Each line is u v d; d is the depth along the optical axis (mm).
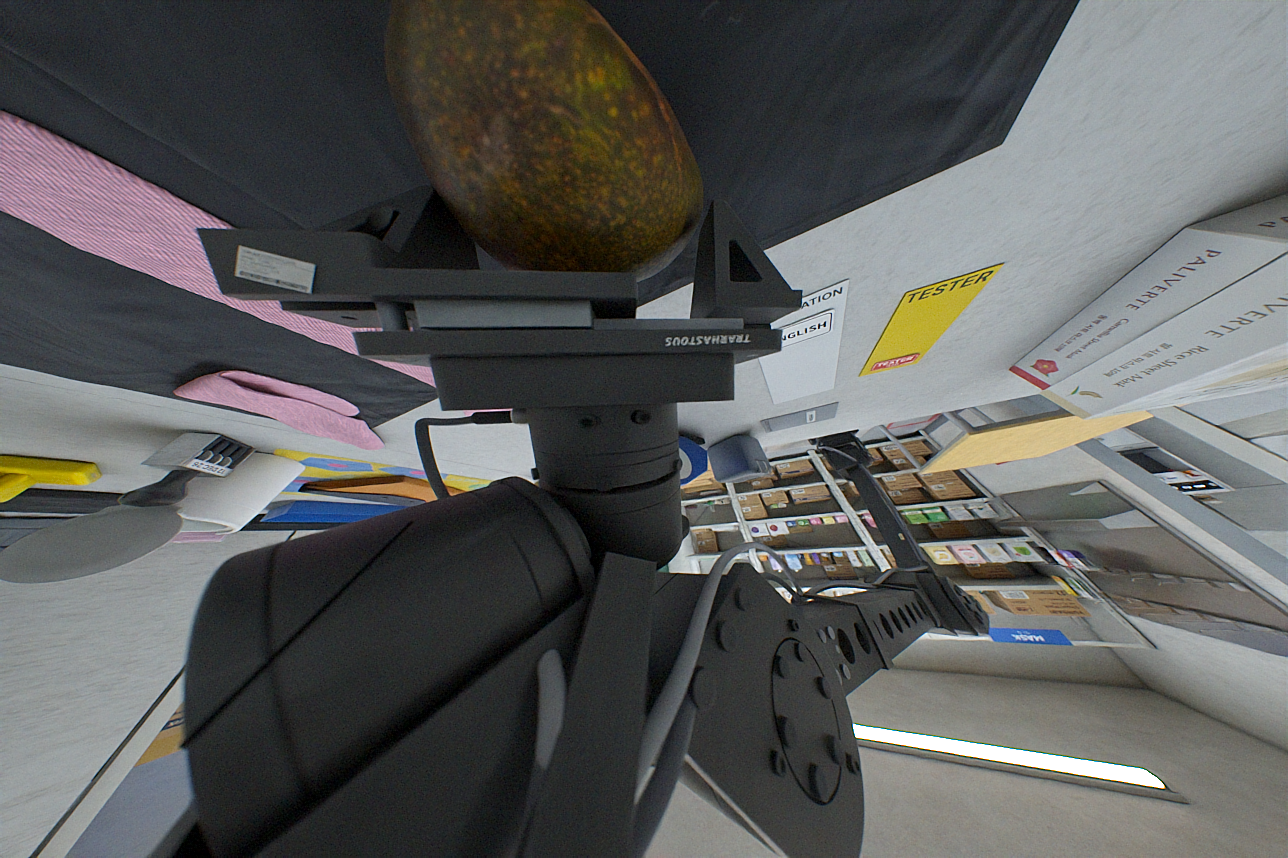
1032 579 2014
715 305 86
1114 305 183
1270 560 1054
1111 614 1715
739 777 51
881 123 96
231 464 286
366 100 82
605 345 60
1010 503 2053
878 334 207
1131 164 115
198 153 89
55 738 514
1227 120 104
